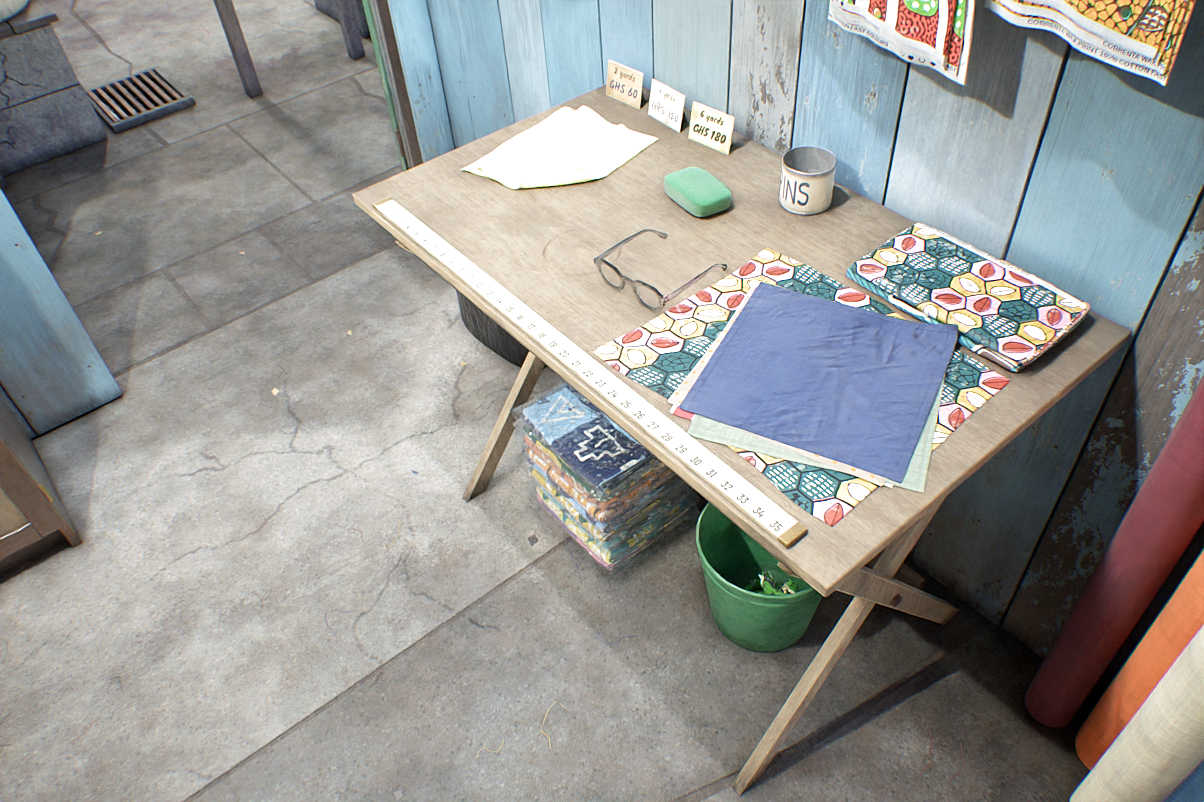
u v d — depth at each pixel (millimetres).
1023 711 1610
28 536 1875
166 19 4046
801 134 1500
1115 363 1250
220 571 1919
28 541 1881
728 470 1063
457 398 2245
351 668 1742
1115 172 1120
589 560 1887
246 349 2421
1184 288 1121
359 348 2398
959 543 1692
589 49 1844
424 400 2247
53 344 2127
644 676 1697
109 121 3321
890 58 1293
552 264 1373
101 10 4167
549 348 1230
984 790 1519
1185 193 1066
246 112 3374
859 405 1126
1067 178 1173
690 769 1570
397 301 2529
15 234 1949
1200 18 966
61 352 2149
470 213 1483
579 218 1455
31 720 1702
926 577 1813
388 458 2118
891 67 1299
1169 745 1214
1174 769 1242
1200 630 1125
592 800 1543
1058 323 1180
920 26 1114
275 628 1814
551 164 1574
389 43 2332
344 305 2529
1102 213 1159
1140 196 1110
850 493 1036
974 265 1270
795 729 1610
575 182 1520
